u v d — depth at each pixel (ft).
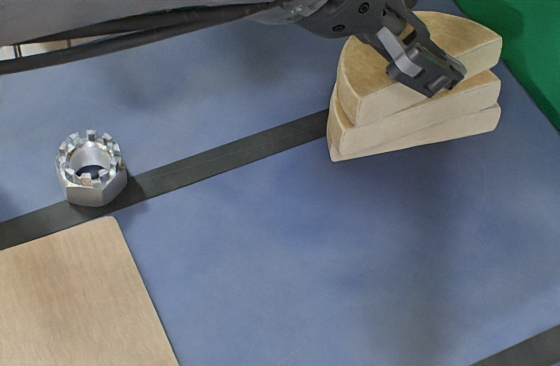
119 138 2.686
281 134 2.723
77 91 2.770
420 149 2.725
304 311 2.424
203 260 2.488
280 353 2.357
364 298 2.454
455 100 2.608
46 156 2.639
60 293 2.396
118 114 2.732
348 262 2.509
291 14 2.061
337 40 2.935
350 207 2.604
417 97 2.547
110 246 2.479
